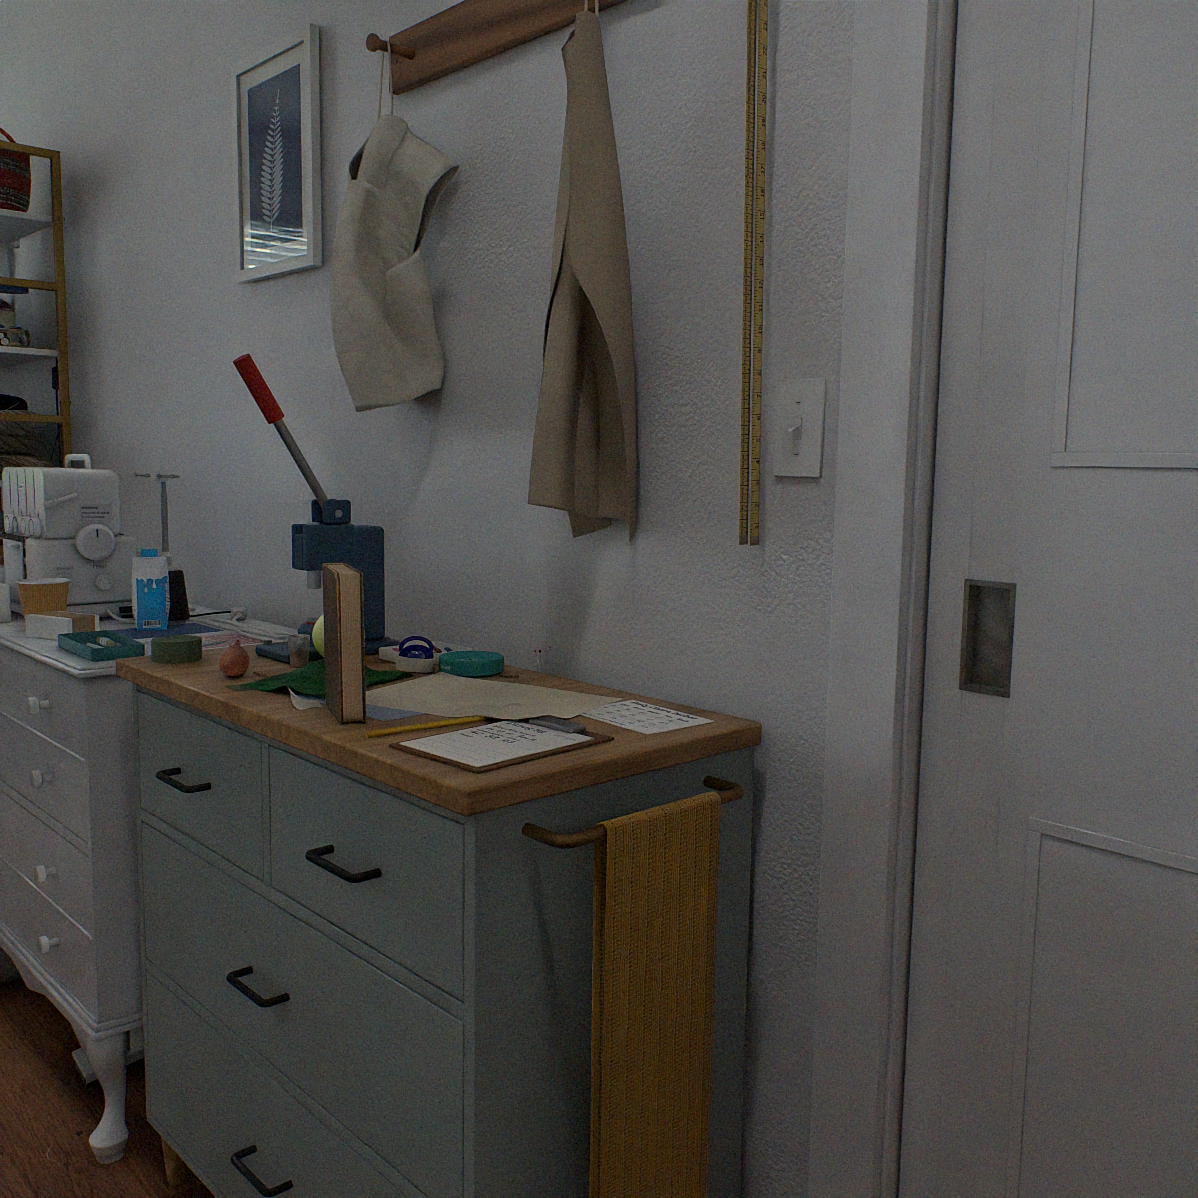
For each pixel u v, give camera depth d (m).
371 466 2.012
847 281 1.236
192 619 2.255
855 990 1.293
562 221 1.450
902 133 1.175
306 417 2.172
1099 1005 1.128
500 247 1.703
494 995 1.126
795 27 1.286
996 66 1.140
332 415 2.100
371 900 1.242
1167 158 1.028
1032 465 1.141
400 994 1.211
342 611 1.297
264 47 2.194
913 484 1.212
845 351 1.244
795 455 1.320
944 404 1.208
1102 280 1.078
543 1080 1.183
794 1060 1.391
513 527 1.726
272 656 1.724
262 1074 1.478
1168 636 1.056
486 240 1.727
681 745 1.262
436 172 1.731
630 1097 1.182
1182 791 1.056
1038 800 1.161
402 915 1.197
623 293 1.416
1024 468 1.147
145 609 2.109
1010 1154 1.209
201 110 2.414
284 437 1.703
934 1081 1.274
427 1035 1.177
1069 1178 1.164
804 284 1.301
